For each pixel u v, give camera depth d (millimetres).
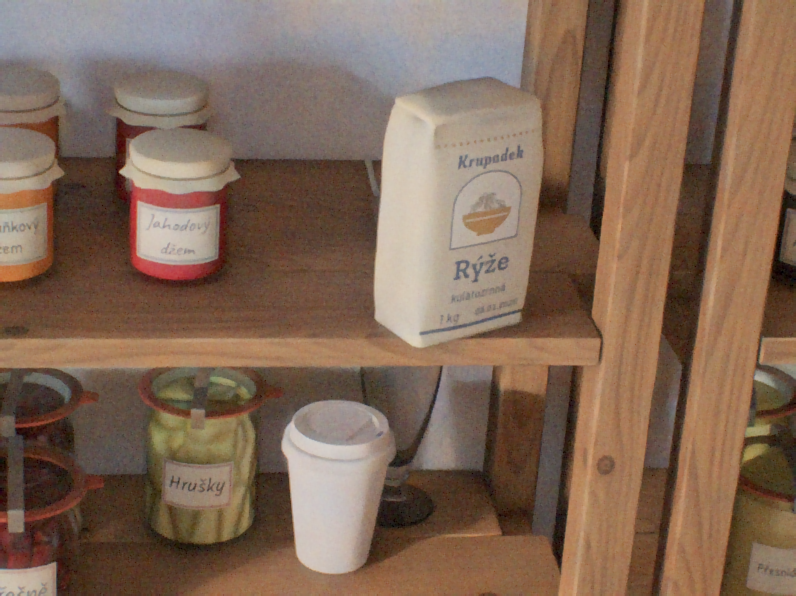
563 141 1695
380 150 1726
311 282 1491
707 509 1511
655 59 1354
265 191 1643
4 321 1401
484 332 1430
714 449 1490
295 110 1700
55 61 1654
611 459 1481
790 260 1525
